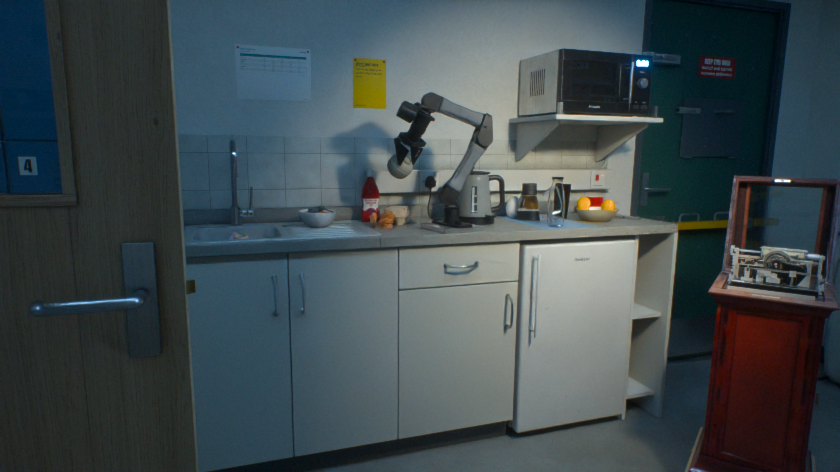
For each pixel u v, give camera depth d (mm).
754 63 3156
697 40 2999
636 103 2460
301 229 2203
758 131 3248
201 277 1843
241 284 1890
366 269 2030
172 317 884
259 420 1987
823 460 2260
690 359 3331
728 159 3206
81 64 790
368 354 2086
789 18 3144
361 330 2061
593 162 2860
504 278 2229
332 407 2072
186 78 2178
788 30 3161
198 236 2133
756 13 3103
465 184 2362
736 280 1870
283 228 2190
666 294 2518
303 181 2386
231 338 1907
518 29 2611
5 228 793
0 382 822
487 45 2572
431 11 2459
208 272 1848
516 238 2193
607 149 2763
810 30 3217
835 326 2915
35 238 806
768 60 3187
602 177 2834
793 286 1795
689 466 1972
